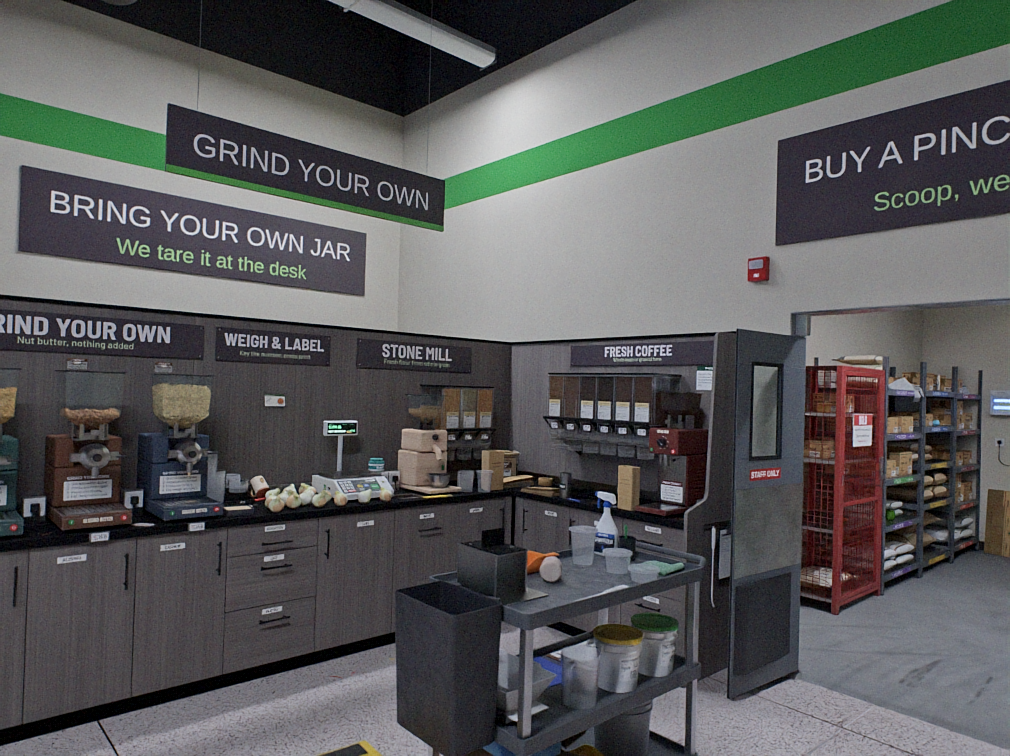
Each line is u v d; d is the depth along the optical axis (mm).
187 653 3403
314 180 4164
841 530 5155
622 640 2474
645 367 4657
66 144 5137
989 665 4225
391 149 7022
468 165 6281
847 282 3743
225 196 5919
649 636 2635
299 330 4449
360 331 4745
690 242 4493
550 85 5515
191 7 5719
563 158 5377
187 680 3405
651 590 2474
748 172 4201
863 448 6306
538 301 5540
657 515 4000
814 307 3873
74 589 3079
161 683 3325
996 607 5440
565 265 5328
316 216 6482
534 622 2083
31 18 4987
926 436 7998
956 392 6951
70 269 5164
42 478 3528
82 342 3629
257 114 6098
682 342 4429
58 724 3112
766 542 3737
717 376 3962
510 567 2443
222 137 3799
